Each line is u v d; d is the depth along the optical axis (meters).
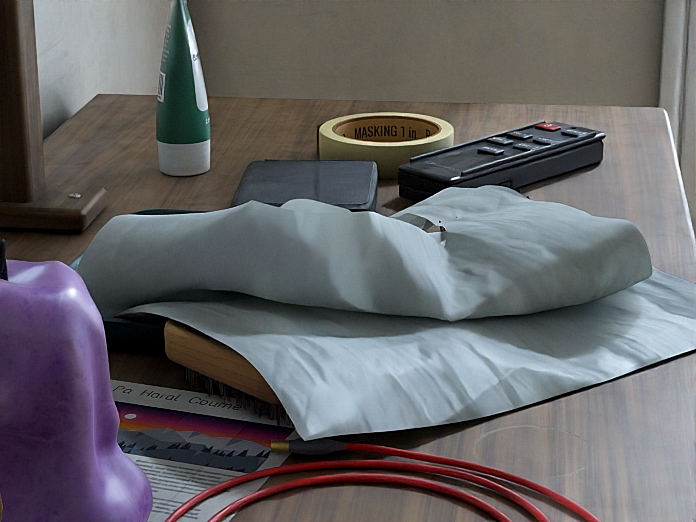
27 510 0.639
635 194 1.135
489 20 1.820
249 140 1.275
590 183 1.161
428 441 0.767
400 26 1.834
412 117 1.242
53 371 0.630
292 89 1.873
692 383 0.829
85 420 0.637
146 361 0.859
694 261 1.003
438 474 0.733
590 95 1.833
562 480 0.728
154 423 0.786
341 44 1.849
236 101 1.395
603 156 1.227
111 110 1.367
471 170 1.104
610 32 1.807
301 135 1.288
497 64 1.834
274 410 0.800
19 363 0.625
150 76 1.703
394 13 1.830
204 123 1.177
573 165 1.184
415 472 0.737
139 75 1.658
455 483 0.726
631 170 1.191
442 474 0.731
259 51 1.863
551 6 1.806
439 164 1.124
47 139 1.281
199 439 0.769
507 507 0.705
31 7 1.053
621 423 0.784
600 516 0.697
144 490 0.671
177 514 0.693
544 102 1.842
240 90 1.881
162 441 0.767
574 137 1.179
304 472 0.737
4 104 1.049
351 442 0.766
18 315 0.626
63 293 0.640
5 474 0.639
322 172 1.126
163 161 1.184
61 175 1.186
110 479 0.660
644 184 1.158
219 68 1.876
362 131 1.246
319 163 1.148
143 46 1.670
